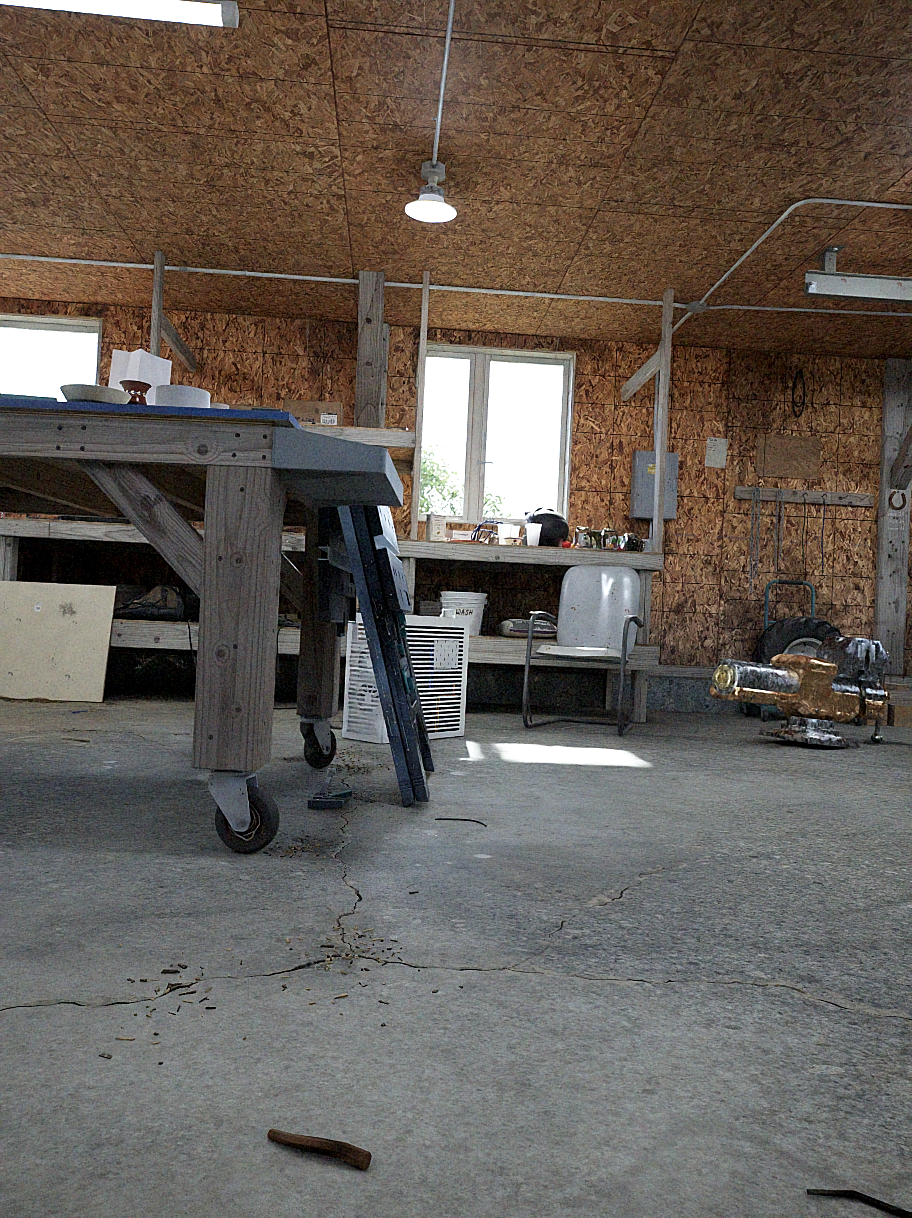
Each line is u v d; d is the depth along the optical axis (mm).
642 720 5508
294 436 1996
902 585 6607
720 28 3141
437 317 6230
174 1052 1112
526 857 2132
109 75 3589
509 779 3209
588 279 5426
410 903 1742
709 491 6579
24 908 1610
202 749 1995
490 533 5838
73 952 1417
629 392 6304
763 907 1827
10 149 4213
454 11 3117
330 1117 984
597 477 6524
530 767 3508
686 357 6581
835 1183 909
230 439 2007
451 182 4317
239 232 5001
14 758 3158
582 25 3157
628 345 6552
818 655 4845
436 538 5513
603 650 4667
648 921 1703
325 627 3145
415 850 2148
